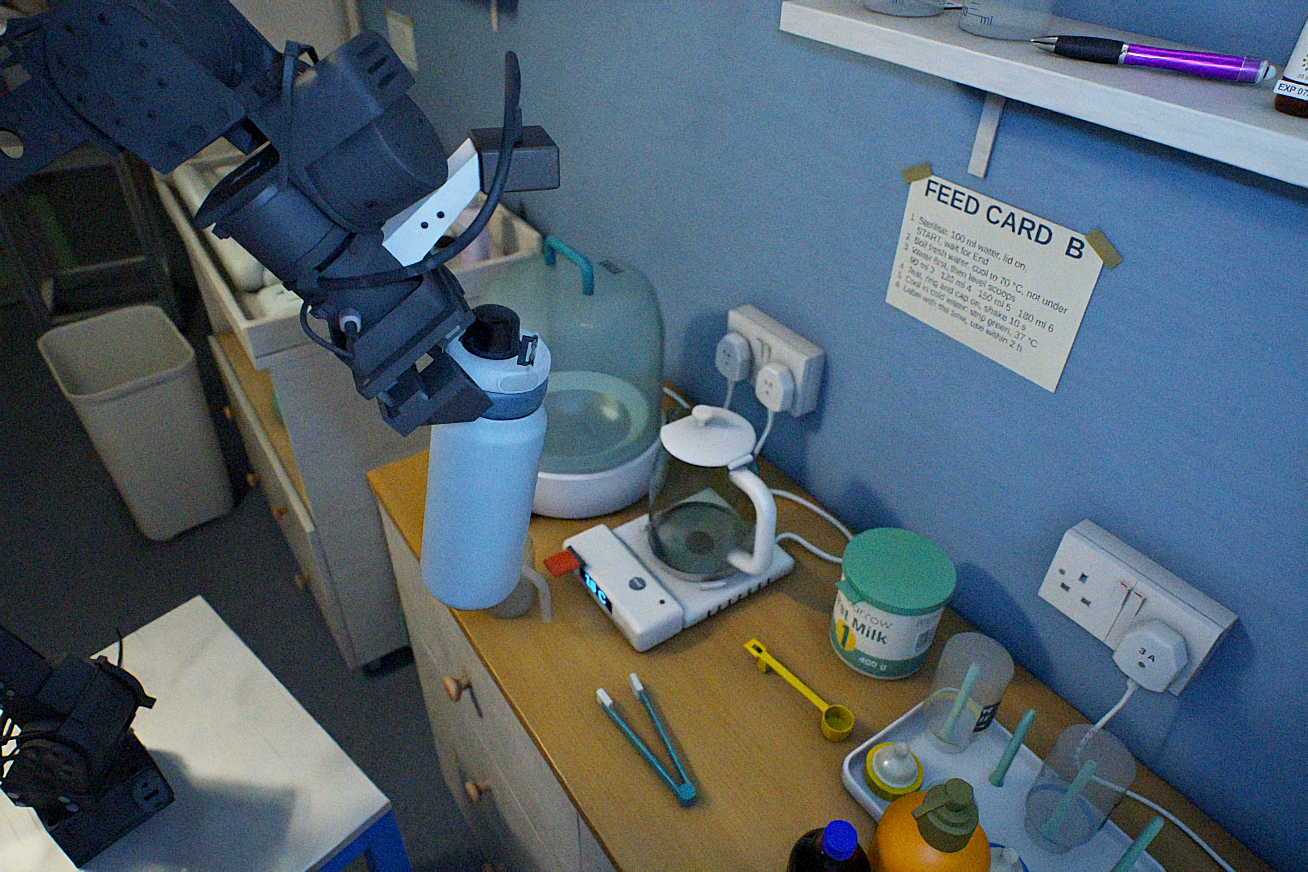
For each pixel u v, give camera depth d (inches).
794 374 40.40
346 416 58.08
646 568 38.66
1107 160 26.04
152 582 82.04
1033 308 29.90
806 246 38.68
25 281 106.94
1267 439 24.83
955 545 37.11
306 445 57.42
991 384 32.61
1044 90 20.24
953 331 33.21
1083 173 26.82
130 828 31.47
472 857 61.55
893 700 34.27
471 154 16.95
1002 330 31.29
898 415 37.38
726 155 41.23
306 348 53.76
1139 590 28.64
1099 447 29.61
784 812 30.30
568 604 37.93
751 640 35.58
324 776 33.66
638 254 51.17
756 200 40.50
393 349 17.41
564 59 50.75
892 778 30.20
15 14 95.44
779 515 43.07
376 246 17.15
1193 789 30.94
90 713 27.81
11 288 129.08
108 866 30.49
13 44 14.09
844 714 33.16
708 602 37.14
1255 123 17.02
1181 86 19.25
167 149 14.71
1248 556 26.44
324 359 54.89
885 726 33.28
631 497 42.84
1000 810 30.34
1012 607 35.51
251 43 16.33
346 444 59.26
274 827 31.90
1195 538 27.73
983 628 37.35
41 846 30.97
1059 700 34.44
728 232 43.13
